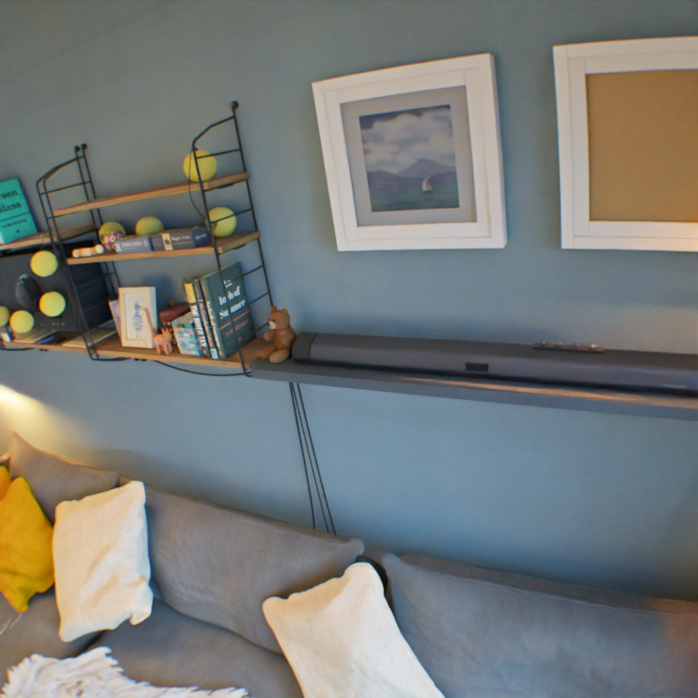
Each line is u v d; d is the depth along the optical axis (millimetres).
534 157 919
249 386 1518
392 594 1265
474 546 1413
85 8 1183
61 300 1474
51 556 1695
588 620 1046
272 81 1072
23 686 1386
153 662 1470
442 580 1228
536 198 952
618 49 741
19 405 2312
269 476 1663
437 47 901
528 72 854
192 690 1347
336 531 1641
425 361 1042
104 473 1768
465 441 1271
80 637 1600
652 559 1176
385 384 1064
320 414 1443
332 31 968
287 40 1014
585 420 1105
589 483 1167
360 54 967
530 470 1224
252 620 1417
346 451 1462
